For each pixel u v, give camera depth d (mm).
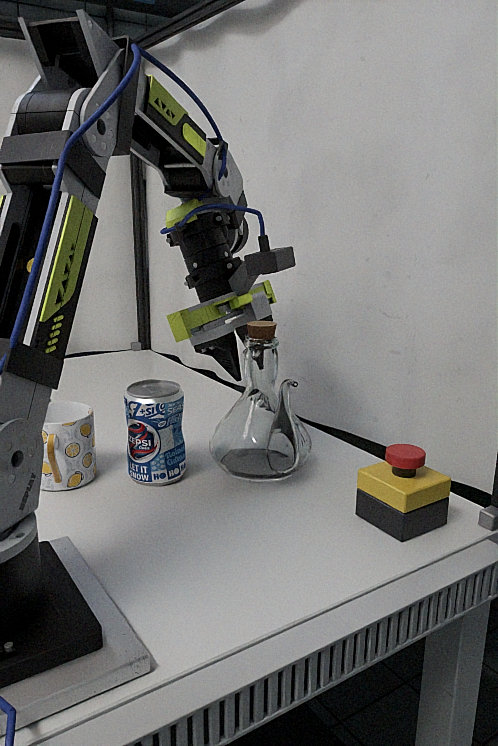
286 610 497
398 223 754
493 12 595
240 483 722
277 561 565
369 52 737
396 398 804
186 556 572
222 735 430
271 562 563
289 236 911
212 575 543
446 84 652
